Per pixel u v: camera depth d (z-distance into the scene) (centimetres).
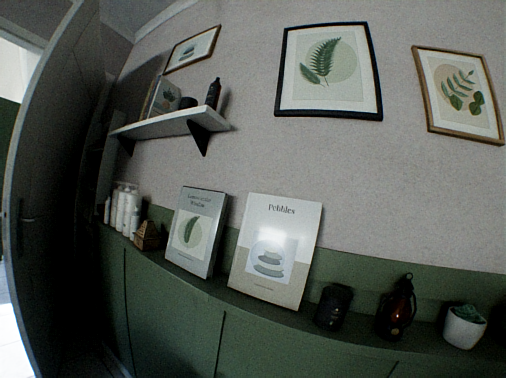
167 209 62.4
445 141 26.3
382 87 34.1
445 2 20.8
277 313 32.8
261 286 38.2
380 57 33.9
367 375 20.7
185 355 41.5
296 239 37.6
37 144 42.1
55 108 48.6
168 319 45.3
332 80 39.5
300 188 43.0
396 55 31.5
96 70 79.6
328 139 40.6
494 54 16.0
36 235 47.9
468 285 19.8
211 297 36.5
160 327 47.1
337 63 38.9
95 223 75.0
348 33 37.1
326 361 25.2
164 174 66.5
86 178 105.9
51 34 56.9
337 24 38.1
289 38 46.1
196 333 39.2
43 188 53.0
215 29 63.5
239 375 33.0
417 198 29.7
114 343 67.1
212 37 63.4
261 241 40.9
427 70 26.8
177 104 66.6
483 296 17.2
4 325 42.6
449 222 25.1
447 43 23.2
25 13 37.3
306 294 39.4
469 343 12.6
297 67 44.3
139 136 71.5
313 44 42.3
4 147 85.3
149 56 93.6
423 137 29.2
